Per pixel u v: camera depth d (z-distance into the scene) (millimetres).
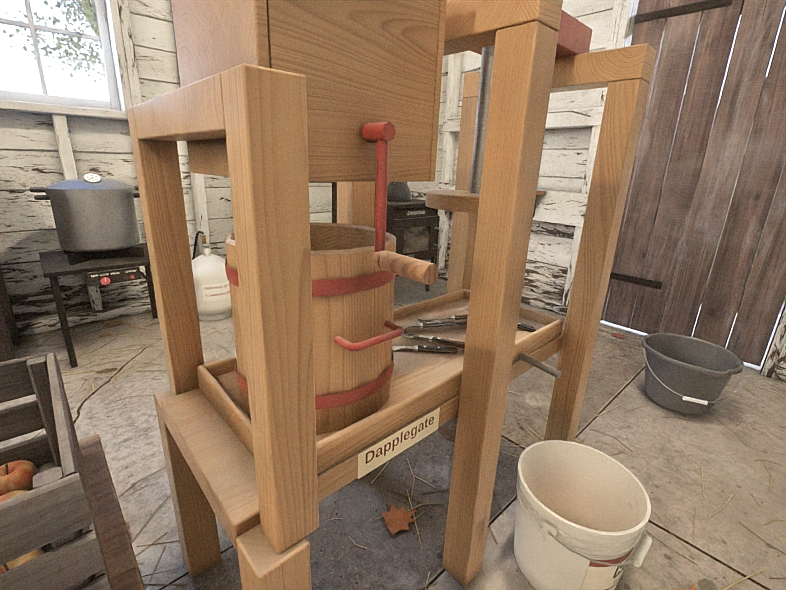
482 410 755
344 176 525
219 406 697
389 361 709
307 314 418
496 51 603
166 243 693
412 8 532
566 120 2373
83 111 1949
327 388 615
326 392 617
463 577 886
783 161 1777
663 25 2007
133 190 1862
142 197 674
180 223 701
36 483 361
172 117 472
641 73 856
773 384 1830
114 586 462
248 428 602
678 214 2109
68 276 2167
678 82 2005
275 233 370
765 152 1816
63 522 369
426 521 1059
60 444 410
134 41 2109
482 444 771
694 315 2137
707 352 1672
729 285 2002
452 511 873
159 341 2028
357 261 575
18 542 348
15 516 342
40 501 352
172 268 710
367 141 530
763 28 1745
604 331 2377
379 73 522
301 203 381
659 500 1153
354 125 516
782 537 1043
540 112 614
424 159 619
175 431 679
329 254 552
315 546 978
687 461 1315
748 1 1764
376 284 607
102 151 2132
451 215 3285
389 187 2663
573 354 1087
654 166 2149
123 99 2062
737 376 1893
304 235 392
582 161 2445
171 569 907
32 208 1996
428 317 1144
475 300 720
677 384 1529
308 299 415
